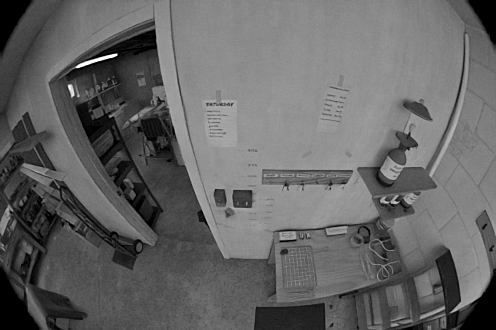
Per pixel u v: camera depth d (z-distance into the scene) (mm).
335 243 965
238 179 776
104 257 1350
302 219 1002
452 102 371
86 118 948
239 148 661
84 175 874
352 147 628
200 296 1233
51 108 486
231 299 1231
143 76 3595
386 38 324
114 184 1121
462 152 356
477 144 232
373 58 386
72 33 264
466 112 291
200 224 1953
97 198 1075
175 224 1927
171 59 428
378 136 580
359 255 858
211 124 594
